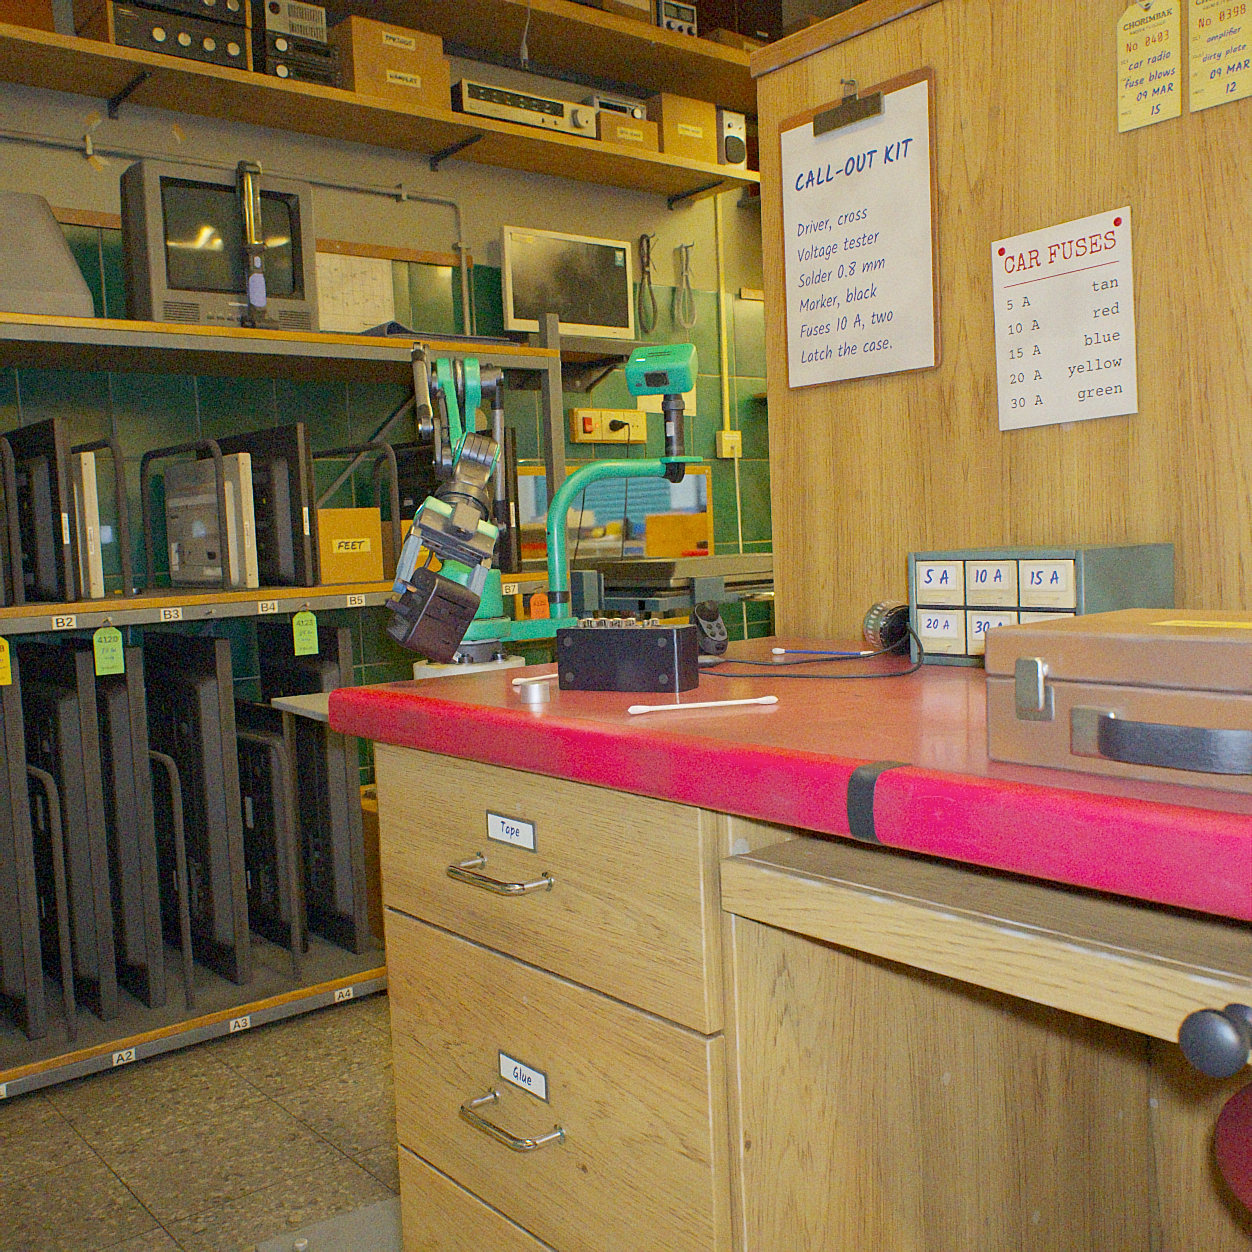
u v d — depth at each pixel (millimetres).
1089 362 1235
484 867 1087
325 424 3311
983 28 1298
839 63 1444
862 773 717
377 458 3264
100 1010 2534
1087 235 1226
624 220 3908
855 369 1453
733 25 3874
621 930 949
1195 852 566
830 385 1491
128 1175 2050
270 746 2725
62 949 2419
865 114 1405
